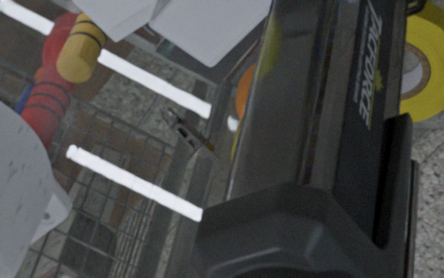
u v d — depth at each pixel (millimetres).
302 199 255
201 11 516
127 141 1347
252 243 254
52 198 767
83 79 832
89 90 1814
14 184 718
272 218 252
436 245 2152
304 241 250
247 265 256
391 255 278
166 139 2078
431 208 2081
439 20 597
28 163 731
